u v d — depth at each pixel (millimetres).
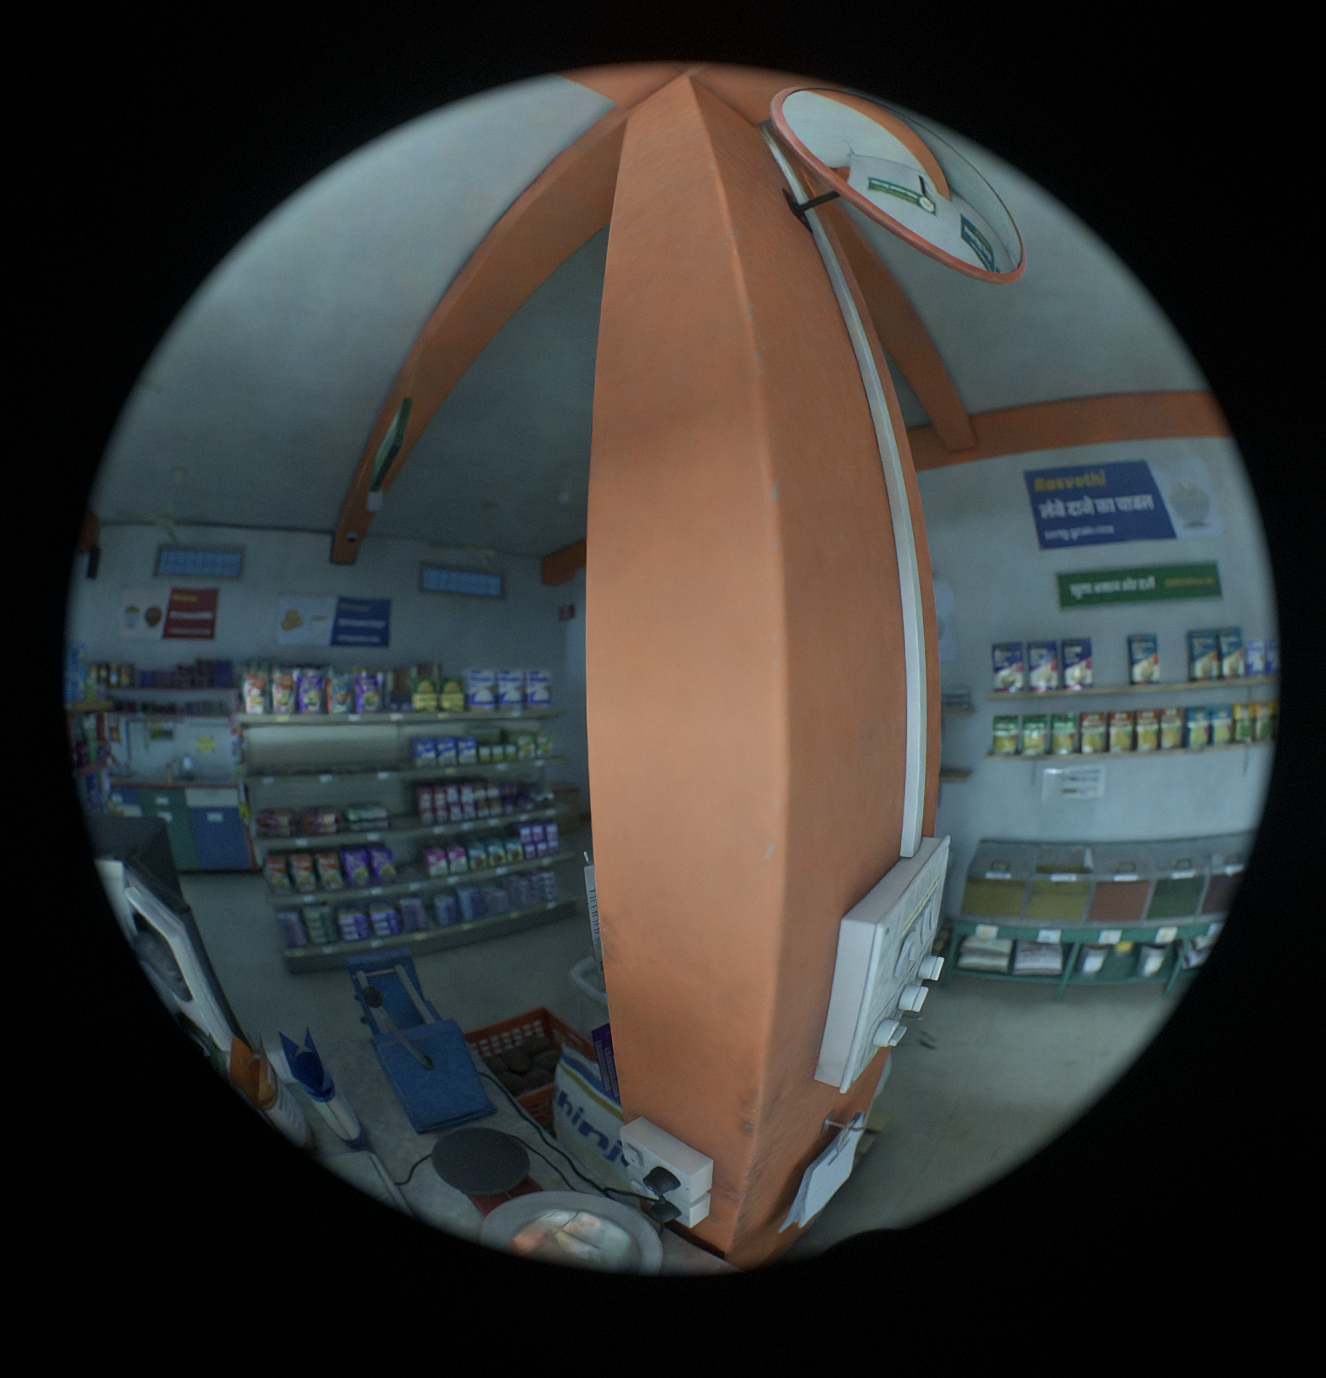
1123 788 1566
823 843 308
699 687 318
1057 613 1921
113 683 1686
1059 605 1901
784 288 349
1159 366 974
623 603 375
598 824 396
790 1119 301
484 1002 1875
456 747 2655
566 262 1279
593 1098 764
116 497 1452
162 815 1965
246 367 1217
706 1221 272
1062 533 1860
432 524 4077
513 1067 1113
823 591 319
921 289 1279
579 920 3014
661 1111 336
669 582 339
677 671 332
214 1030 398
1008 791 2102
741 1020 278
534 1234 211
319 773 2004
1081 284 822
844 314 477
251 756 1880
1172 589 1346
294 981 1516
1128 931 1082
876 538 417
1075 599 1826
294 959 1619
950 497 2360
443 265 1144
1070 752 1683
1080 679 1675
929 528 2477
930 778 541
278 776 1769
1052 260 788
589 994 1332
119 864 474
